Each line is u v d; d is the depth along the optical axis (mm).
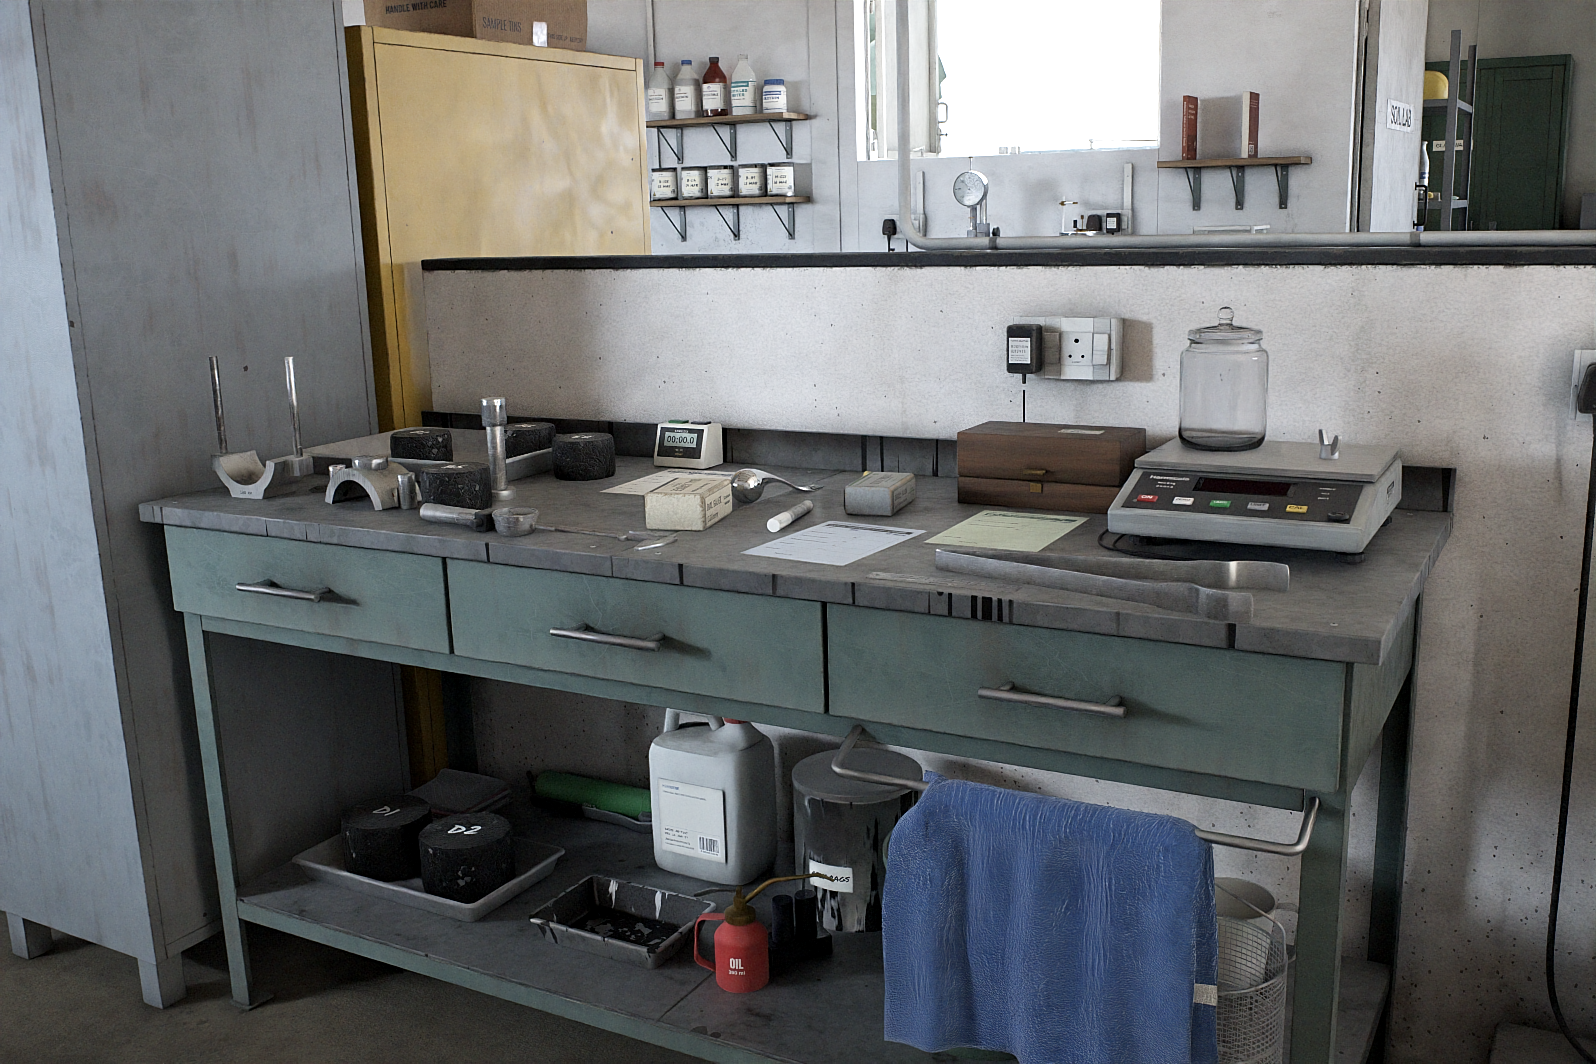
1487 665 1975
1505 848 2011
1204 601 1471
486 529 1973
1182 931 1487
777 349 2411
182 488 2377
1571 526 1890
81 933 2494
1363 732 1582
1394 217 5431
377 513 2122
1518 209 7055
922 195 5661
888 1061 1887
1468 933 2059
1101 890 1530
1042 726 1597
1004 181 5507
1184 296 2072
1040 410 2212
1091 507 1982
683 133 6138
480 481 2087
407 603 2029
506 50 2966
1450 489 1919
